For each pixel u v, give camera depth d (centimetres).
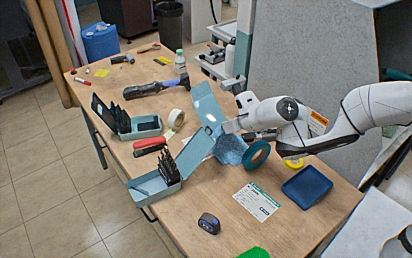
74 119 267.2
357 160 104.6
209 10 352.5
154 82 141.9
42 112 275.2
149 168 112.4
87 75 161.5
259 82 132.8
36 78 294.4
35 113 274.1
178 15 309.6
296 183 107.1
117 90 150.1
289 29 104.7
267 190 105.3
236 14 460.0
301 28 100.1
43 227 185.1
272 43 115.2
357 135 69.8
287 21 103.7
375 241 100.6
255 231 93.4
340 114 70.6
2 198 200.6
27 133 252.9
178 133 126.7
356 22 82.0
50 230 183.8
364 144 99.0
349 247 99.3
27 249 172.9
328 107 106.0
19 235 179.7
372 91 63.9
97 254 173.4
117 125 116.8
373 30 78.7
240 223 95.6
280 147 83.5
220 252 88.1
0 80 321.1
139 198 102.2
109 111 122.5
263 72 127.6
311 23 95.6
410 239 85.0
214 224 88.9
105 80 157.3
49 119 267.3
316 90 107.3
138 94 142.9
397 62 163.1
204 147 102.3
